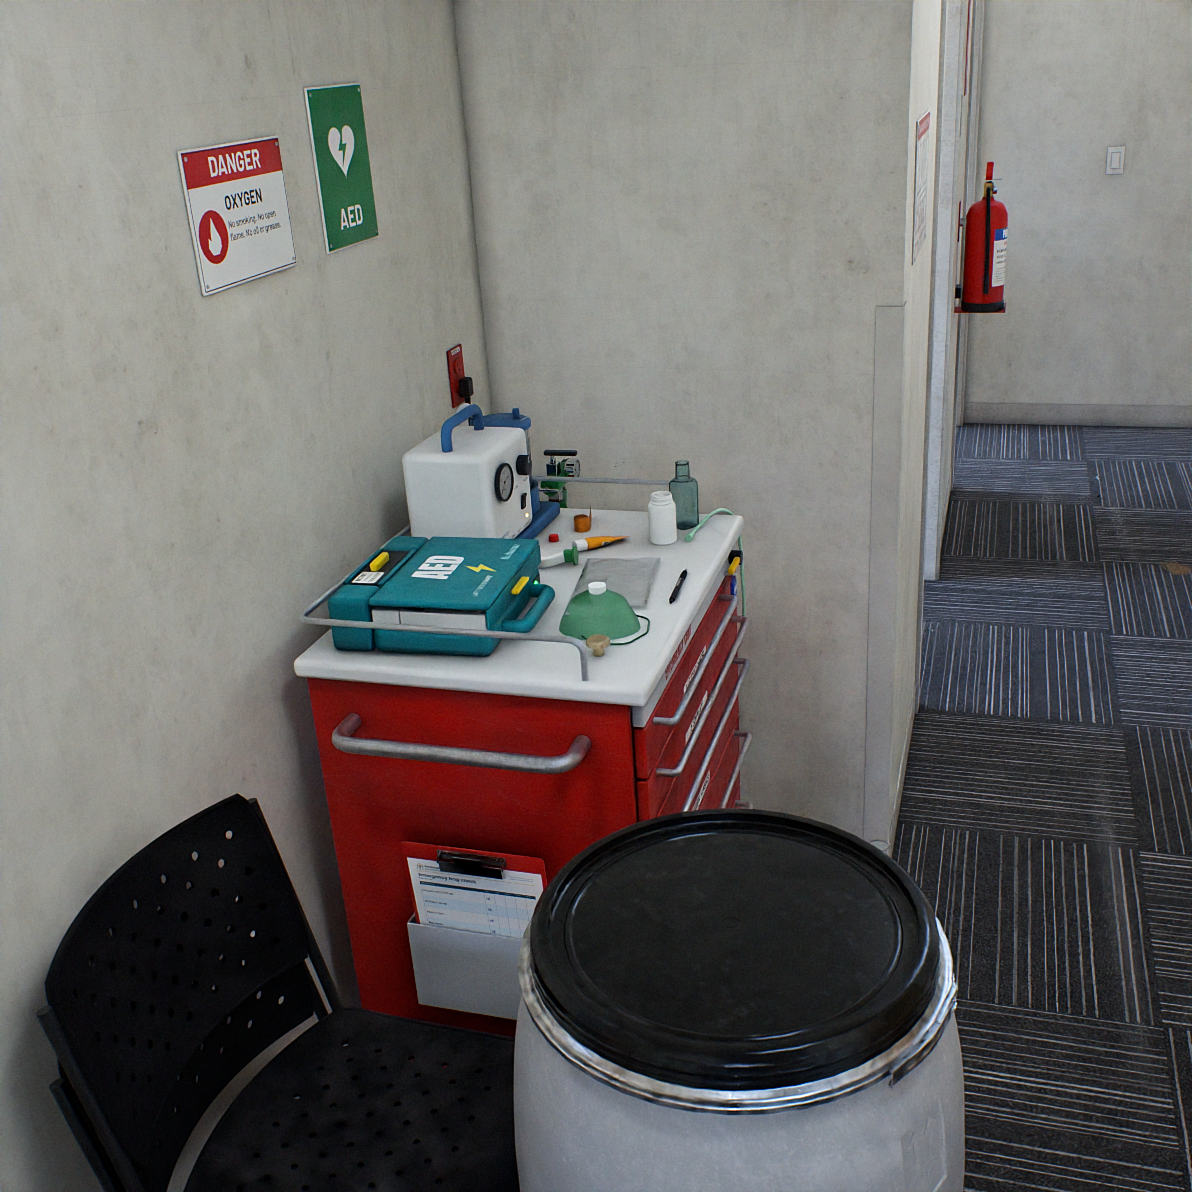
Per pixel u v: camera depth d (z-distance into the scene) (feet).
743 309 8.283
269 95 6.147
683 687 6.669
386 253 7.396
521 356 8.852
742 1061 3.830
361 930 6.919
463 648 6.152
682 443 8.762
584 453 9.000
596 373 8.743
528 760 5.846
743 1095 3.850
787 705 9.317
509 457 7.166
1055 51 18.363
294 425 6.546
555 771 5.824
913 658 11.582
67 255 4.897
